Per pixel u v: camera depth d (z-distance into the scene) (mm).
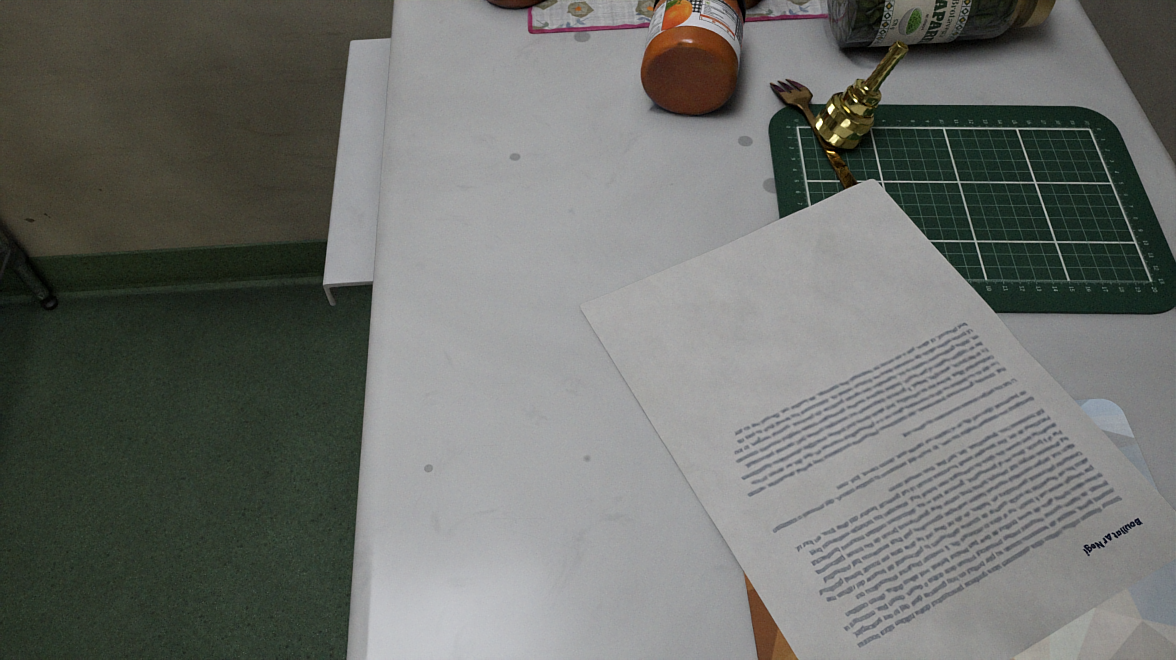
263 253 1586
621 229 598
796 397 525
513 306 565
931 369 535
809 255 579
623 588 467
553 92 671
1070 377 531
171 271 1609
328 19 1214
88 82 1270
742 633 453
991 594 460
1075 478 494
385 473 504
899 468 499
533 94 670
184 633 1302
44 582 1346
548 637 454
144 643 1295
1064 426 511
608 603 463
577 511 490
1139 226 590
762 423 515
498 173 627
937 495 490
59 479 1438
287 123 1356
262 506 1408
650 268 580
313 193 1479
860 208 598
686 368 538
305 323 1597
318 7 1198
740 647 450
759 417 518
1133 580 462
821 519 483
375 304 572
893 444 506
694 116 655
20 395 1524
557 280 576
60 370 1551
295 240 1569
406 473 504
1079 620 452
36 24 1189
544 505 493
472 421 522
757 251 584
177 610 1320
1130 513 482
